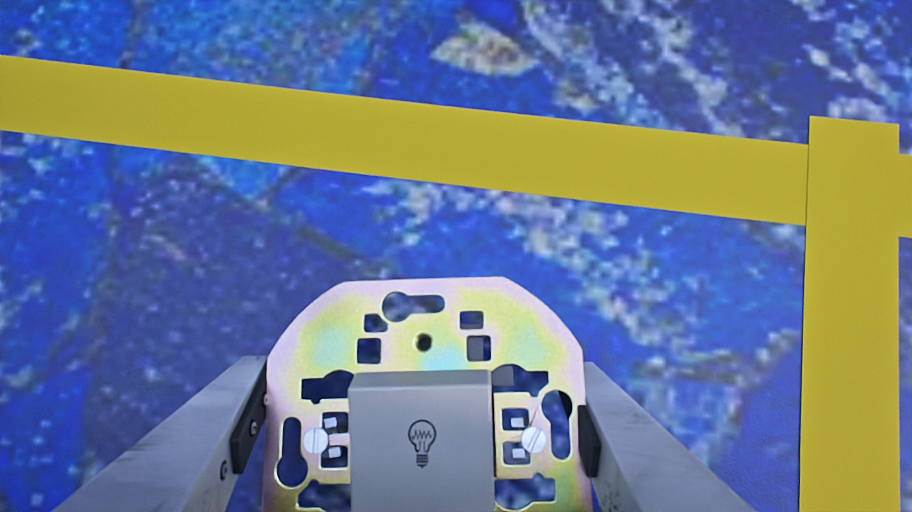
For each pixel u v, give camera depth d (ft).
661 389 0.534
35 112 0.610
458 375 0.442
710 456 0.521
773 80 0.585
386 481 0.427
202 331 0.561
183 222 0.582
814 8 0.597
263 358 0.498
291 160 0.589
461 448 0.425
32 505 0.538
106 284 0.574
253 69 0.610
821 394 0.526
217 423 0.406
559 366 0.465
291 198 0.582
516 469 0.452
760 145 0.572
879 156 0.565
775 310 0.543
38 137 0.606
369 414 0.427
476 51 0.604
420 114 0.593
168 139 0.599
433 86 0.599
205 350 0.558
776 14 0.597
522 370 0.542
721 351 0.538
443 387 0.425
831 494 0.511
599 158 0.576
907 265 0.546
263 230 0.577
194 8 0.626
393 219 0.574
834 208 0.557
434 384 0.427
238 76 0.610
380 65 0.605
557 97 0.591
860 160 0.565
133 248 0.579
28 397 0.556
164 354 0.559
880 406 0.523
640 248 0.559
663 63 0.593
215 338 0.559
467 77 0.599
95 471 0.541
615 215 0.566
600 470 0.419
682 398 0.532
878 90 0.578
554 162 0.578
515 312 0.474
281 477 0.533
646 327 0.545
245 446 0.420
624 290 0.552
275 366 0.474
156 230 0.582
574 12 0.607
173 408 0.549
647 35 0.599
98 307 0.570
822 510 0.509
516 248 0.564
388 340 0.474
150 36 0.622
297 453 0.536
